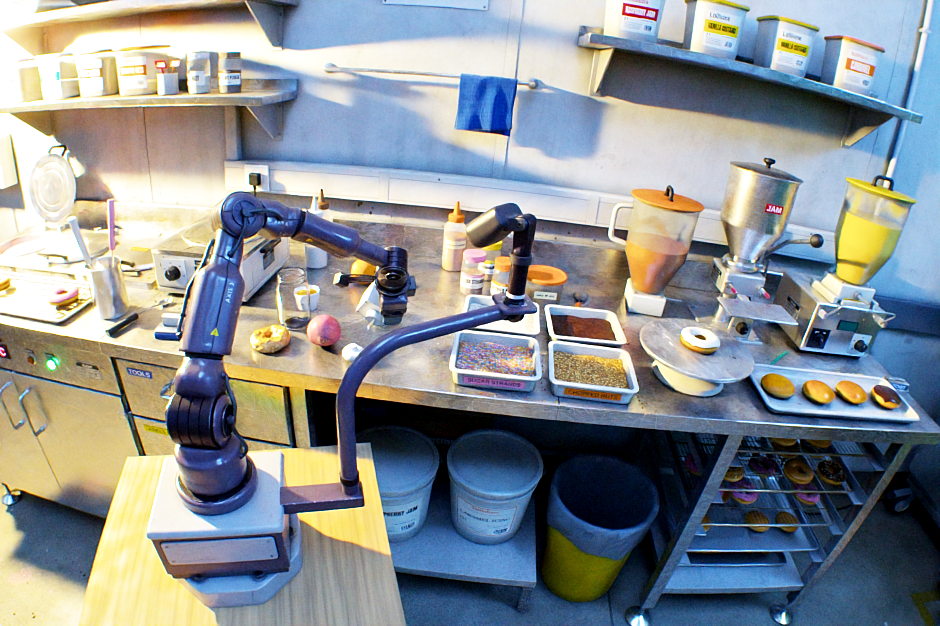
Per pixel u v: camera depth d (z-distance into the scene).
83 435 1.242
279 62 1.419
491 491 1.376
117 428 1.211
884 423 1.050
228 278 0.697
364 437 1.519
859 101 1.129
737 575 1.445
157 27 1.366
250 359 1.059
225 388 0.699
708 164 1.486
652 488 1.491
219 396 0.679
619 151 1.492
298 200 1.621
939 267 1.561
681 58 1.136
